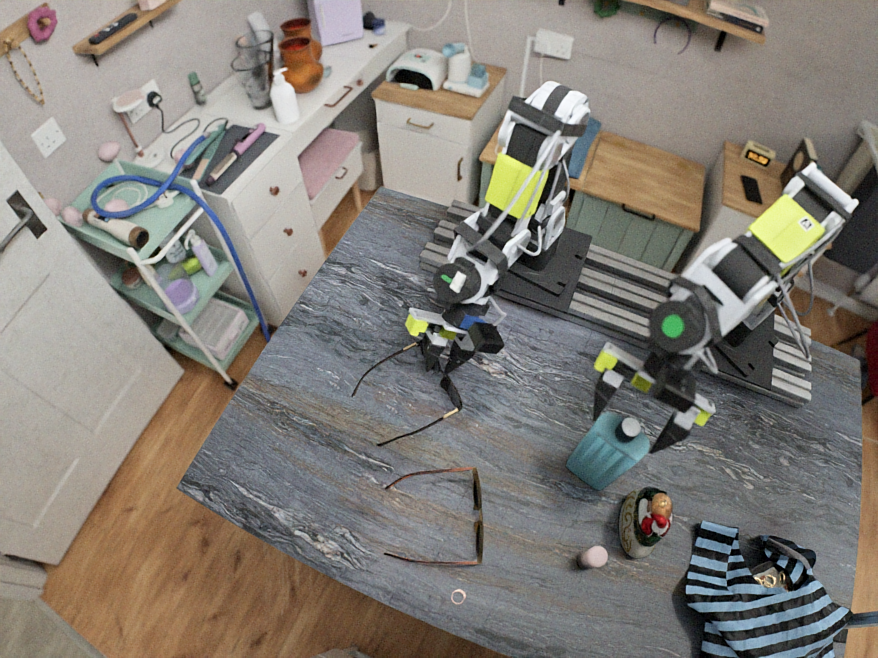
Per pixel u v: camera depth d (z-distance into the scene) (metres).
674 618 0.638
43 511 1.306
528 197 0.657
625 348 0.886
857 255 1.483
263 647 1.343
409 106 1.782
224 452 0.772
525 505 0.737
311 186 1.769
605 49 1.673
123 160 1.315
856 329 2.003
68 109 1.126
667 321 0.494
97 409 1.448
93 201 1.192
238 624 1.376
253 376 0.847
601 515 0.727
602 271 0.961
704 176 1.925
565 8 1.602
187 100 1.551
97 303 1.320
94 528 1.503
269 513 0.722
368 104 2.311
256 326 1.972
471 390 0.840
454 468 0.731
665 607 0.648
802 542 0.686
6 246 0.919
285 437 0.790
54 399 1.263
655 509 0.616
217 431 0.791
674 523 0.716
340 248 1.003
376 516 0.726
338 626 1.392
